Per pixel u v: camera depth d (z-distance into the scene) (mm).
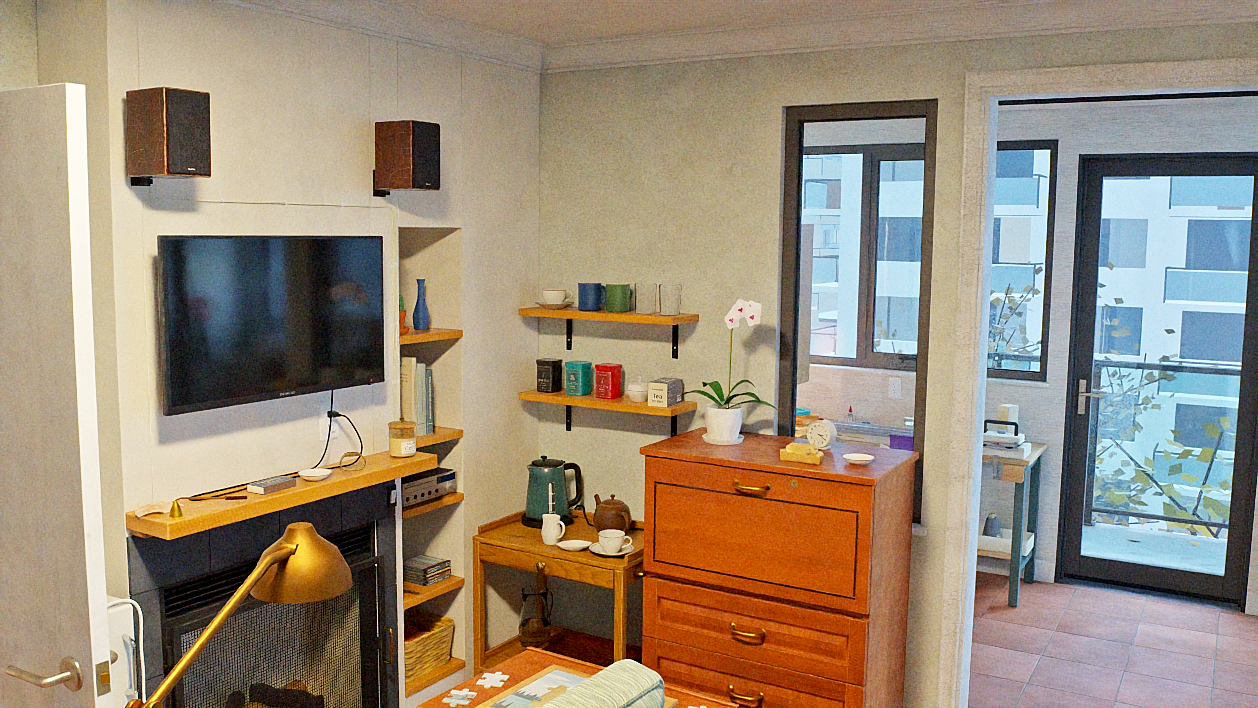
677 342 3599
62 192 1714
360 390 3139
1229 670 4304
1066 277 5286
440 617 3659
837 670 2941
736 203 3448
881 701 3063
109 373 2469
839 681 2944
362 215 3098
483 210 3579
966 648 3228
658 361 3652
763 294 3426
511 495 3823
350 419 3111
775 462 3010
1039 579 5467
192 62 2566
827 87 3254
